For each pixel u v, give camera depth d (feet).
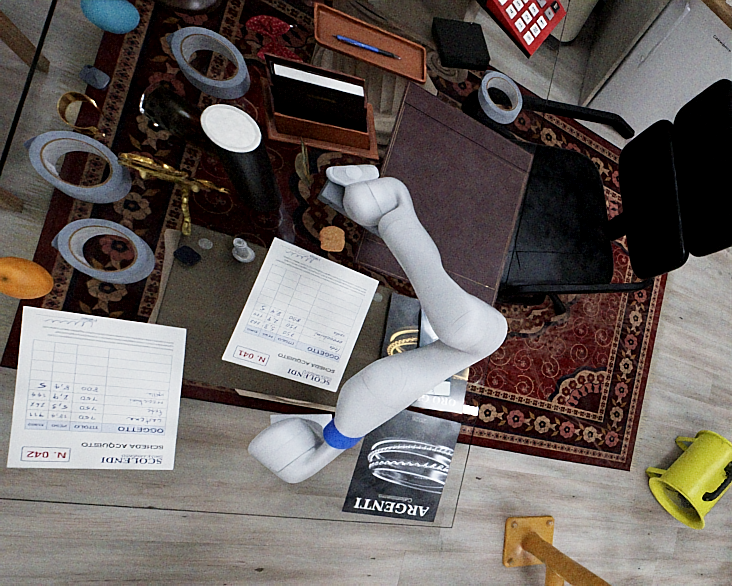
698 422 9.001
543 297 5.583
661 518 8.573
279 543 5.358
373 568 5.918
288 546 5.407
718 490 7.376
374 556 5.919
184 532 4.894
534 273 5.214
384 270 3.750
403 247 2.505
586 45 7.320
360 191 2.573
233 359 3.255
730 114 4.307
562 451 7.349
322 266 3.529
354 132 3.399
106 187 2.790
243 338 3.286
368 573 5.888
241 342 3.280
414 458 3.935
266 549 5.292
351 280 3.640
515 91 4.178
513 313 6.807
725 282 9.261
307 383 3.504
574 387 7.424
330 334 3.579
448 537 6.429
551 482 7.283
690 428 8.890
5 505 4.205
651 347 8.262
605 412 7.772
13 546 4.241
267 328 3.361
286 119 3.189
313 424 3.182
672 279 8.493
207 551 5.004
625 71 6.356
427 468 3.997
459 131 4.033
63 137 2.686
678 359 8.651
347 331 3.642
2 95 4.104
